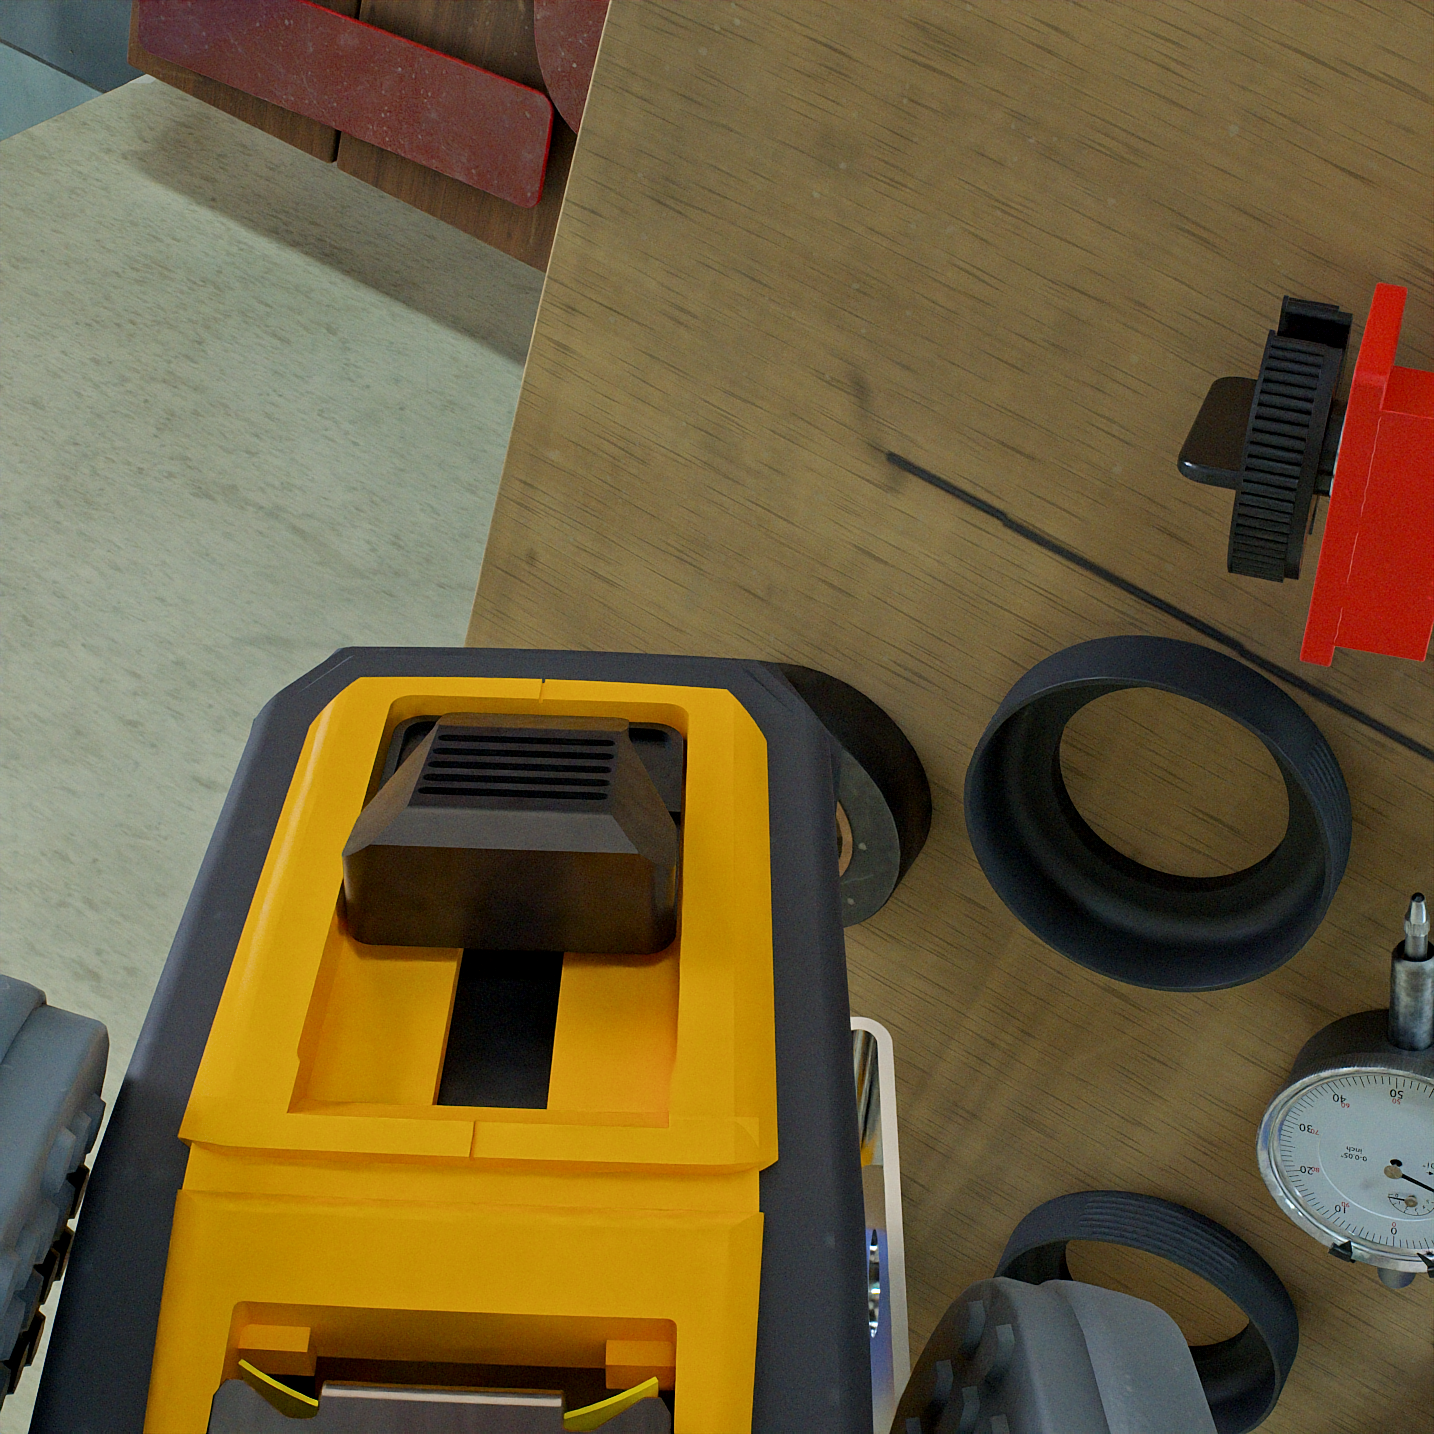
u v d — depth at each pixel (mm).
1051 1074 451
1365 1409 465
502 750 112
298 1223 85
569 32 784
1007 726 392
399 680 124
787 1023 99
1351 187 310
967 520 380
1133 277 337
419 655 126
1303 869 380
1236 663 358
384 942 104
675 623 429
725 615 421
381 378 904
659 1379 85
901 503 385
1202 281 331
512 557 441
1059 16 317
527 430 418
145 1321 83
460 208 872
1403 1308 441
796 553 403
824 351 374
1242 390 328
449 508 849
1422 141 301
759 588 413
